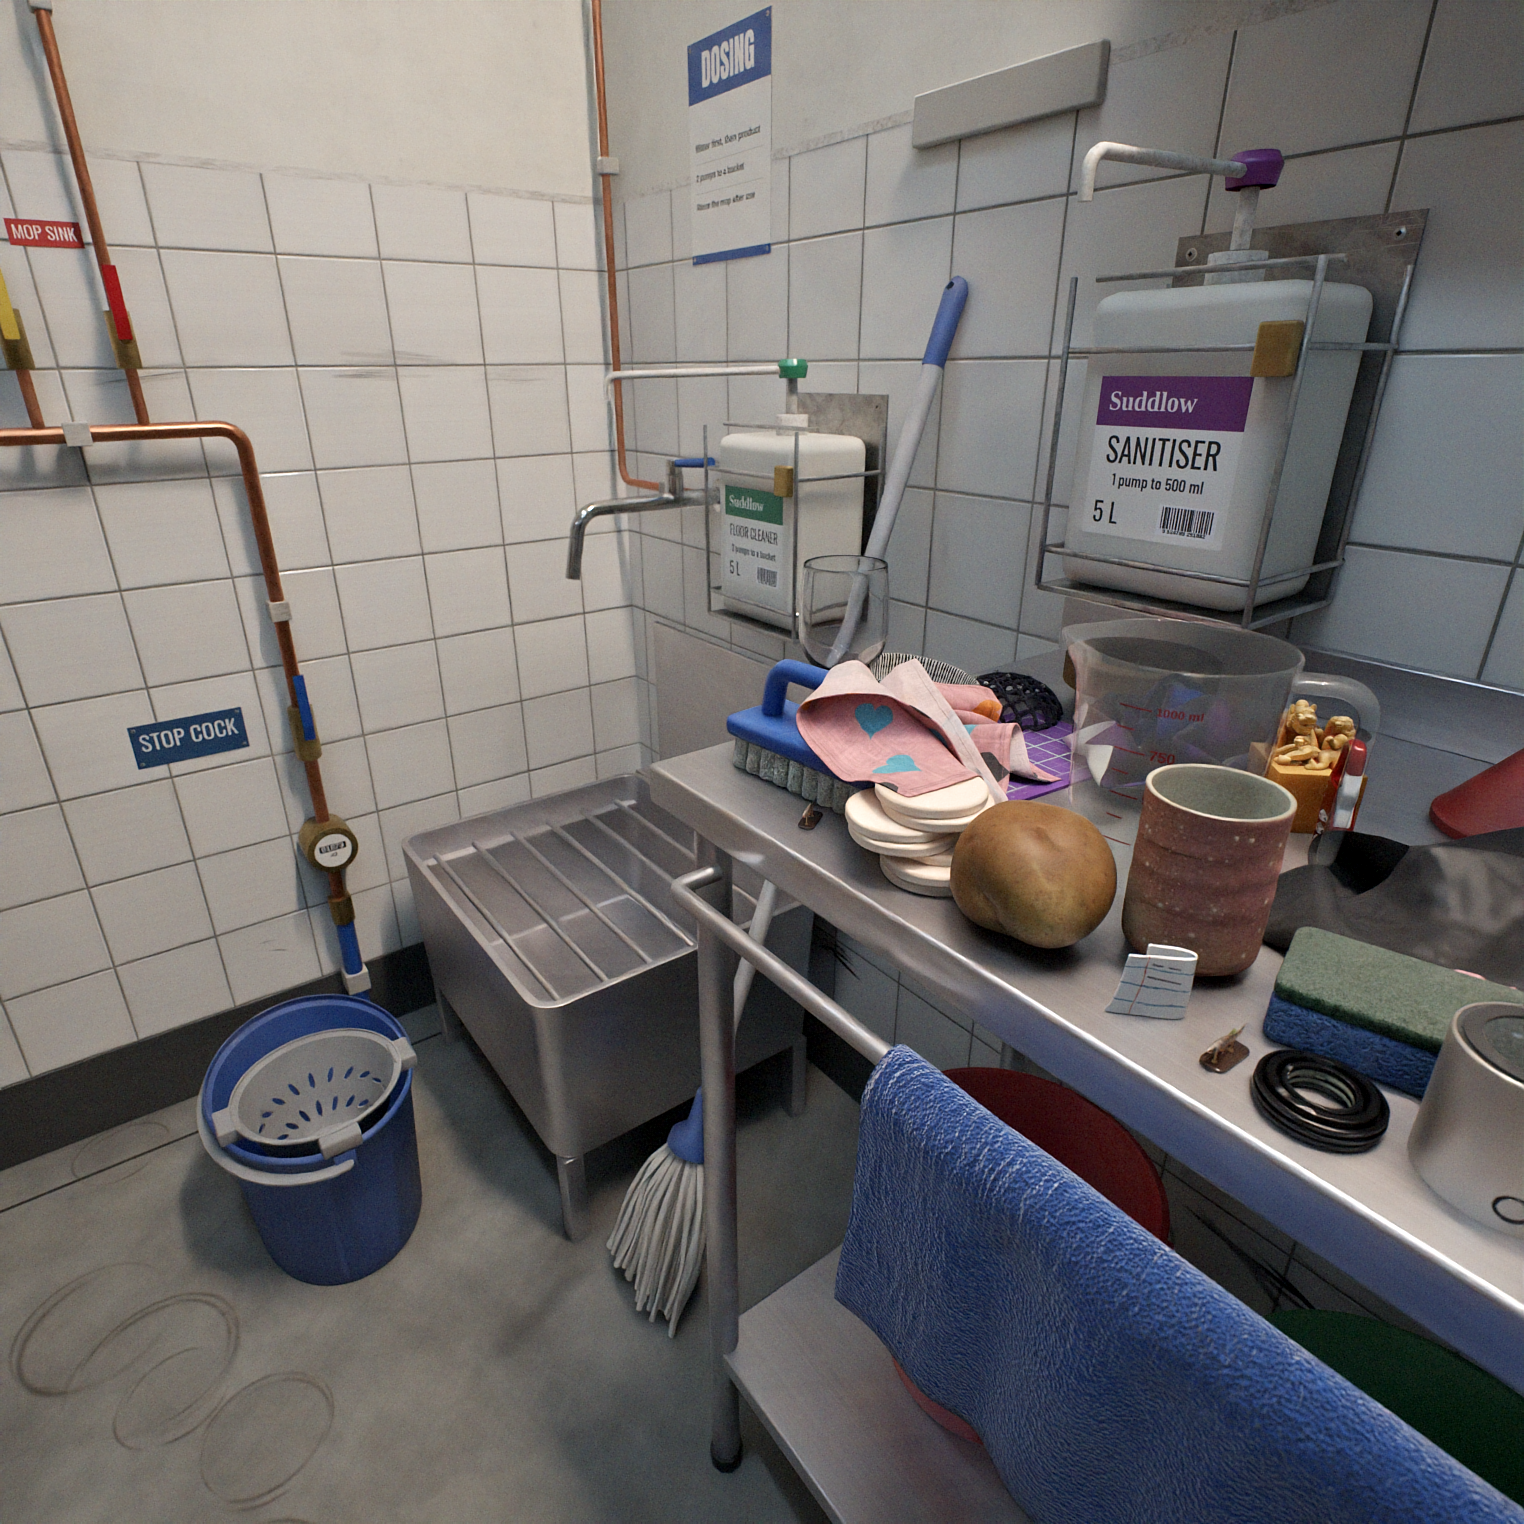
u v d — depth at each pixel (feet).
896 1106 1.580
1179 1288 1.214
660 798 2.440
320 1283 4.282
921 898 1.822
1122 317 2.495
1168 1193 3.659
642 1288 4.009
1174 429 2.451
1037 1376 1.412
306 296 4.497
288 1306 4.199
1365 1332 2.495
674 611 5.701
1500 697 2.346
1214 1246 3.540
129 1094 5.190
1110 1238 1.289
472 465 5.223
